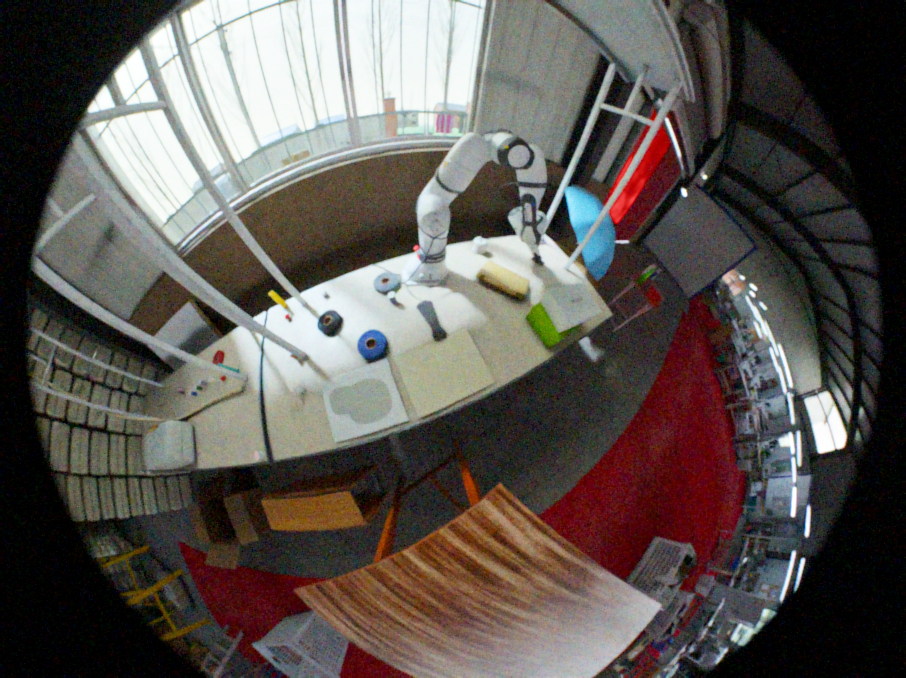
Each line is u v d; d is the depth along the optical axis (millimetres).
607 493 873
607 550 532
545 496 928
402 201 1052
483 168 1009
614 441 1122
